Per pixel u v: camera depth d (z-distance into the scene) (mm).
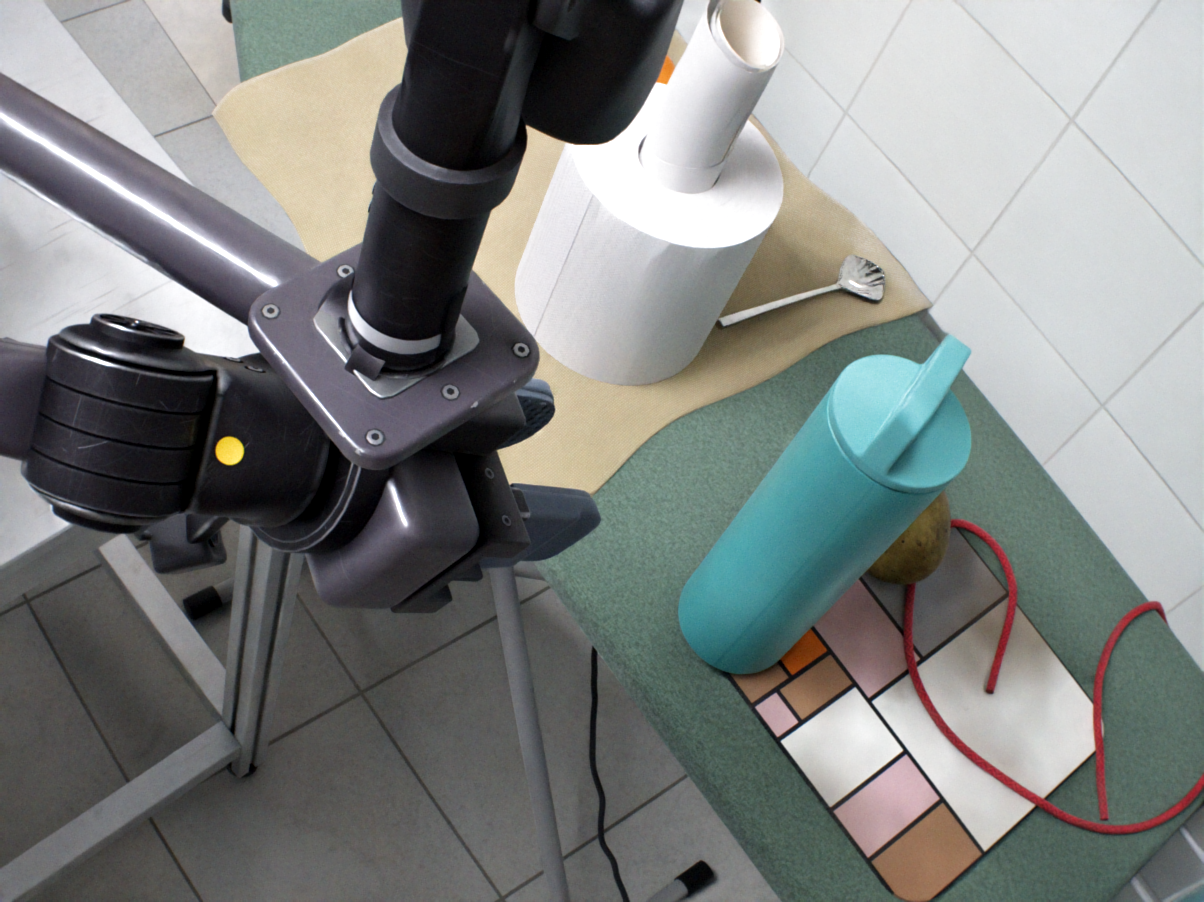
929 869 769
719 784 770
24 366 370
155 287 882
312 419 413
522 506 475
